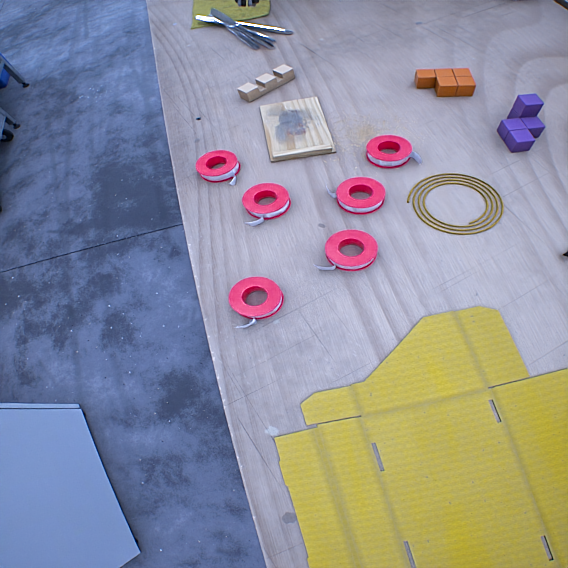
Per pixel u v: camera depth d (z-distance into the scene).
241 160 0.498
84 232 1.509
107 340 1.304
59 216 1.571
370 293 0.399
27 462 0.864
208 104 0.555
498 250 0.393
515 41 0.518
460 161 0.444
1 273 1.508
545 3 0.549
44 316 1.387
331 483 0.332
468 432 0.329
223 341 0.405
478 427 0.329
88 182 1.620
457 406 0.340
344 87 0.525
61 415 1.097
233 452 1.094
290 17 0.627
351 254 0.420
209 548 0.992
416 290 0.392
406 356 0.366
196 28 0.660
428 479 0.319
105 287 1.389
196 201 0.483
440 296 0.385
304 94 0.531
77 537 0.843
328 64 0.552
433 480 0.318
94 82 1.949
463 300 0.380
